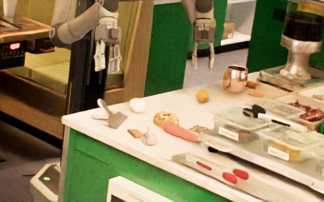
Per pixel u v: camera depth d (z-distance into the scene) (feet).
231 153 9.277
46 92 16.120
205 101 11.125
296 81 12.128
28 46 14.625
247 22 25.401
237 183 8.772
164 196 9.228
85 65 12.485
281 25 18.578
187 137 9.741
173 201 9.156
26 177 14.867
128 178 9.534
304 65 12.278
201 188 8.877
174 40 17.698
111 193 9.497
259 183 8.790
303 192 8.805
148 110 10.605
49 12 17.781
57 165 13.202
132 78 16.709
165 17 17.258
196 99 11.263
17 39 14.082
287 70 12.336
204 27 11.082
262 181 8.808
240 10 25.494
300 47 12.034
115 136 9.625
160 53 17.480
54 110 16.055
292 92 11.324
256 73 12.814
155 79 17.609
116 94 16.492
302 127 9.201
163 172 9.183
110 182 9.480
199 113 10.744
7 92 16.856
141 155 9.297
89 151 9.869
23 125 16.839
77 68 12.505
